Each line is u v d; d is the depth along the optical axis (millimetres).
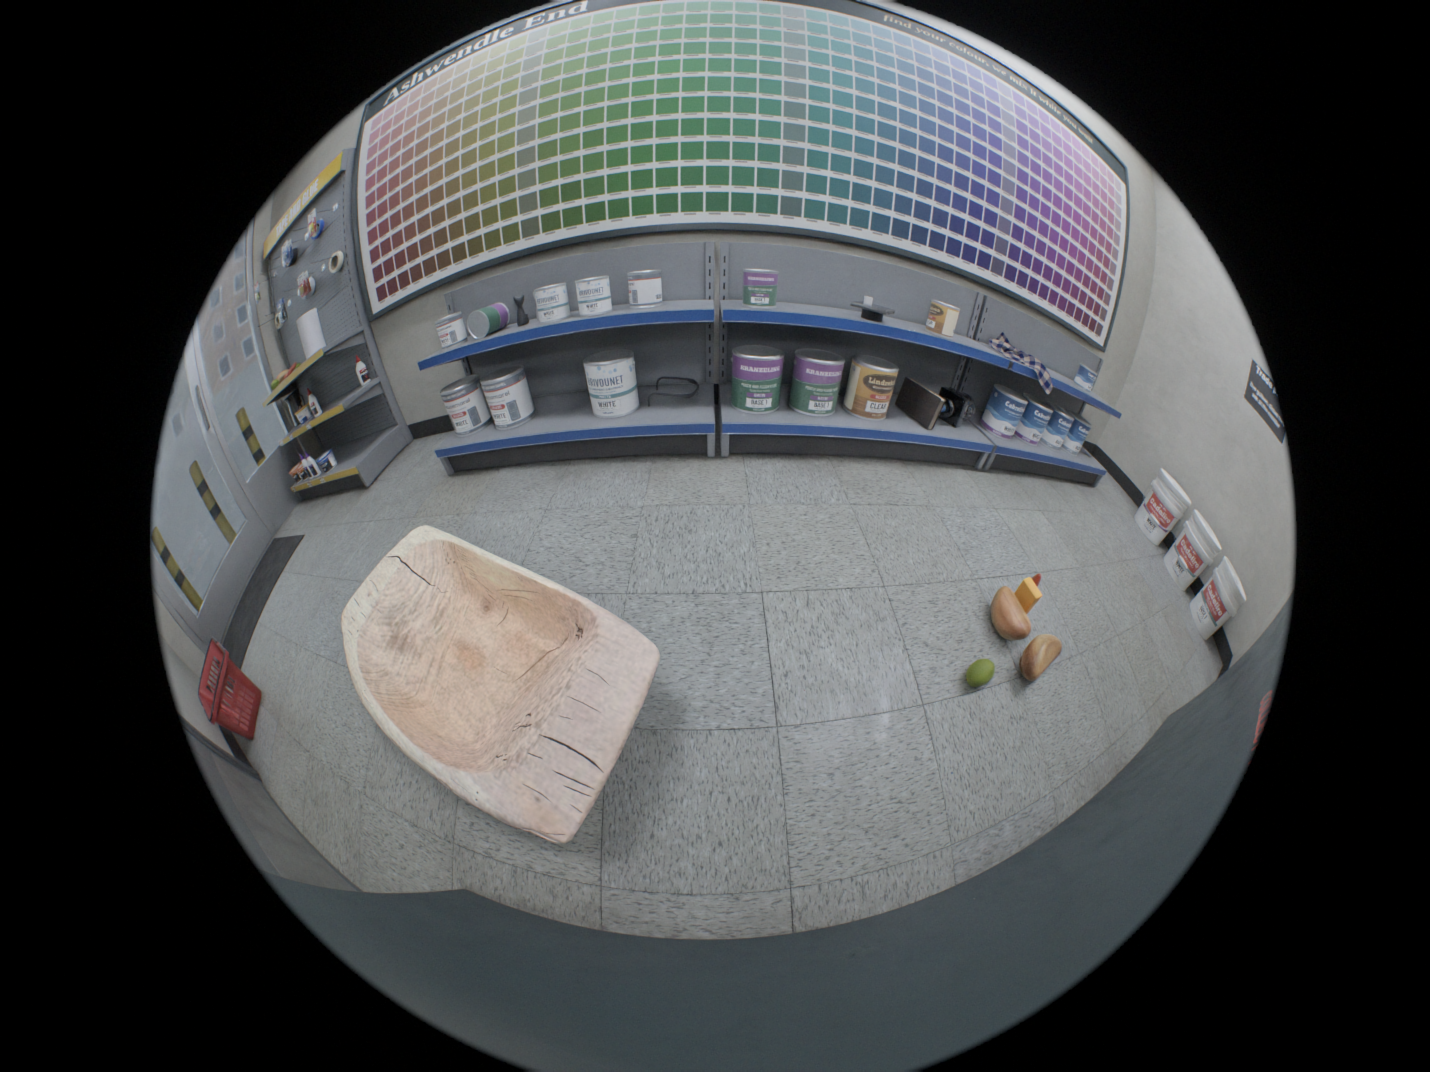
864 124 488
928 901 275
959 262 868
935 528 920
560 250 886
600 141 553
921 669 621
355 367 934
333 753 347
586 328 846
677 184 732
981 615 705
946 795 432
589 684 424
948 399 1068
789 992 122
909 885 320
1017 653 621
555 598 549
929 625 695
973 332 1030
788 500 987
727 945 258
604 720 393
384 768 384
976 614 708
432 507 967
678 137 581
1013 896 162
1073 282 738
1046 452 1096
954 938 137
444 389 935
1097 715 453
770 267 936
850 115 465
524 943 167
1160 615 603
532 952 152
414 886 219
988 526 935
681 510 950
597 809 438
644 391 1215
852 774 487
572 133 500
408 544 593
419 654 512
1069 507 1047
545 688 439
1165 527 804
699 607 735
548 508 955
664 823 432
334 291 580
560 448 1080
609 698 413
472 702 500
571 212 761
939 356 1145
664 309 861
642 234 888
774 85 391
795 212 818
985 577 788
